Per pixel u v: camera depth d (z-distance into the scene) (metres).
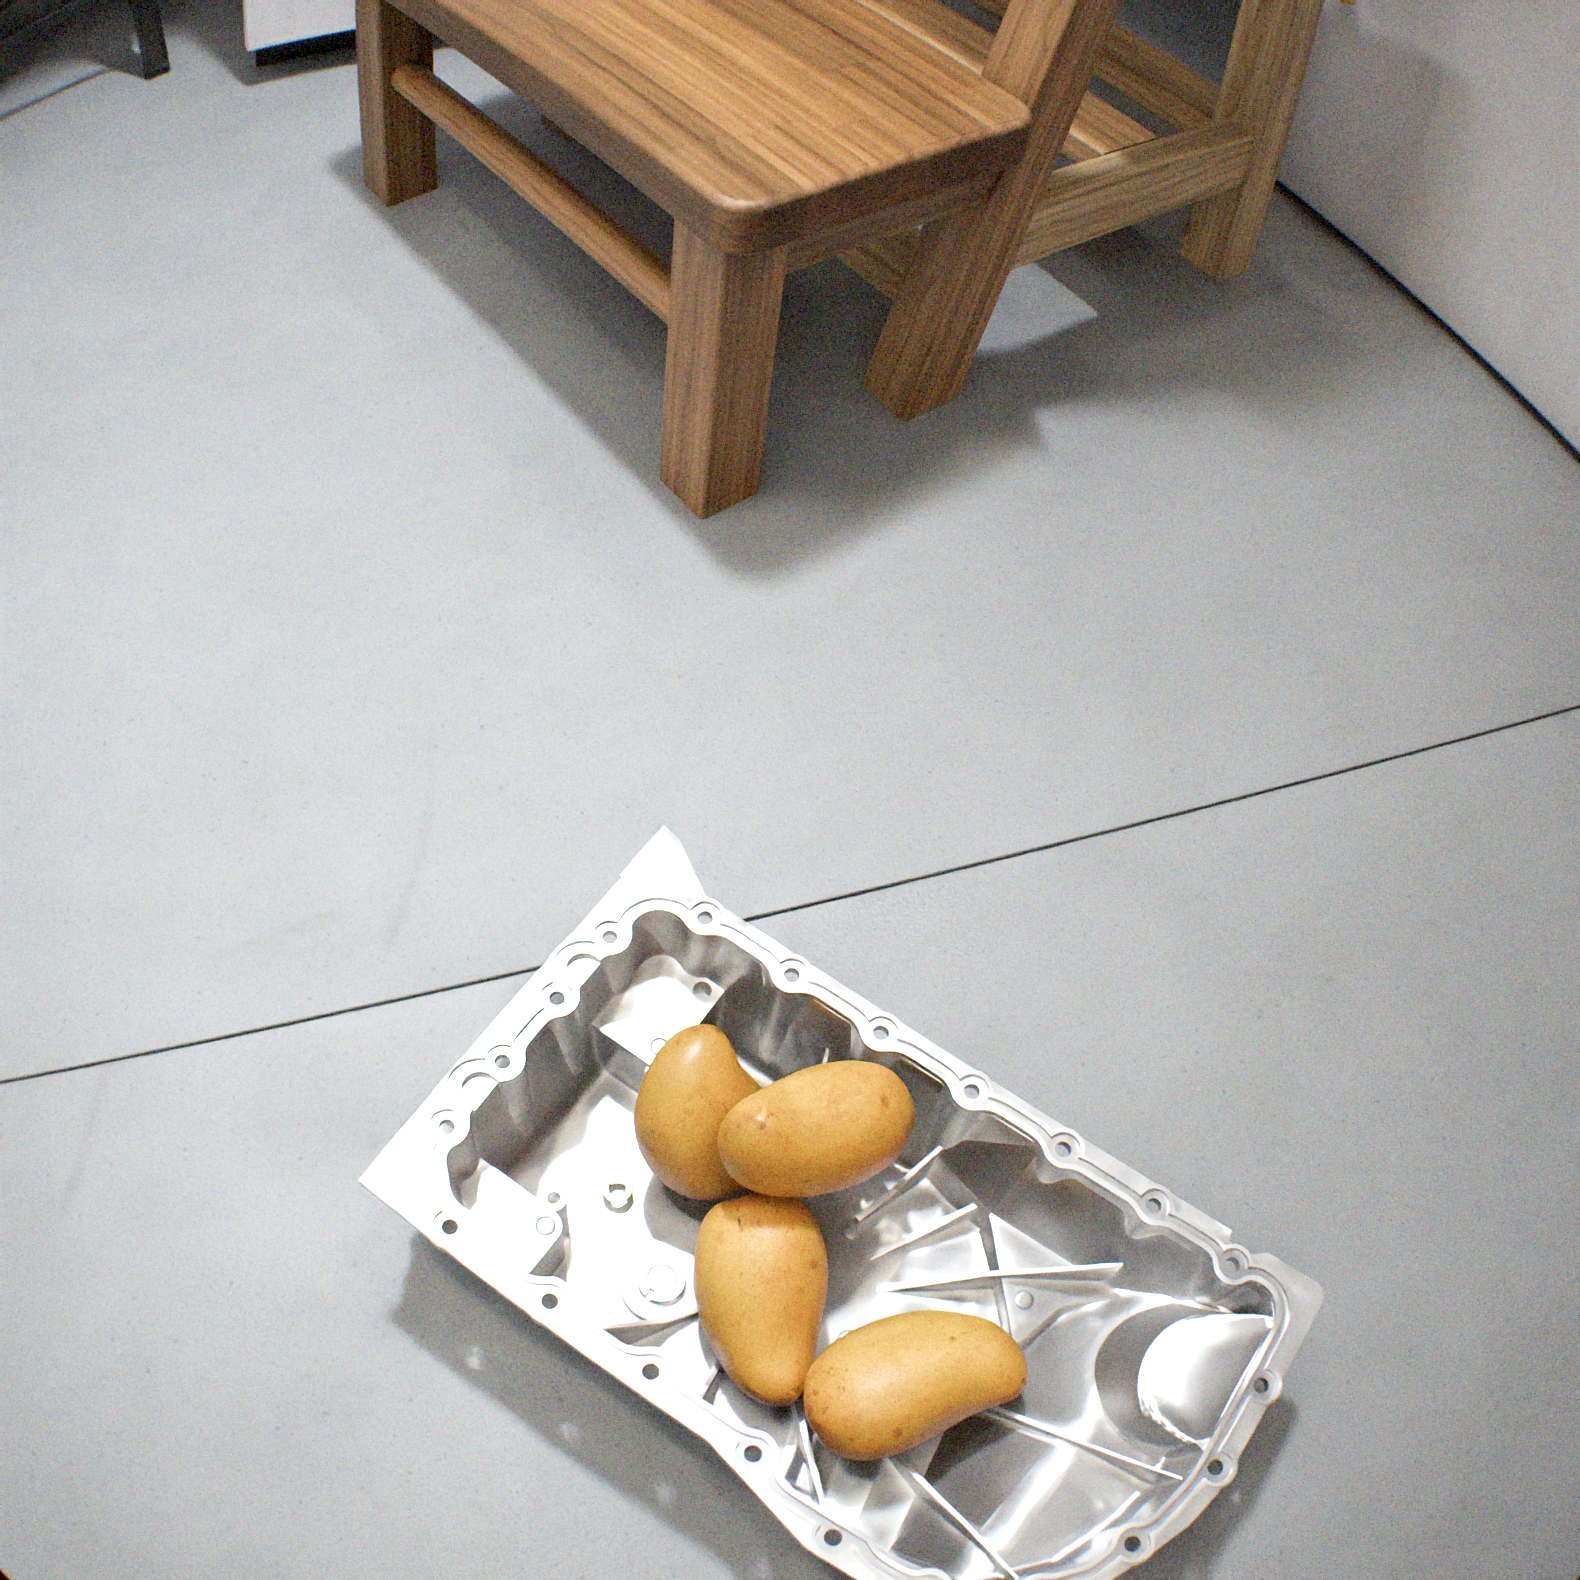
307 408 1.107
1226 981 0.906
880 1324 0.697
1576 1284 0.801
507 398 1.131
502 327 1.180
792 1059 0.811
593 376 1.155
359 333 1.163
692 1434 0.721
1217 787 0.990
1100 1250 0.737
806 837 0.934
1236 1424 0.646
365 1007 0.840
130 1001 0.819
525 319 1.188
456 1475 0.693
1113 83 1.293
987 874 0.932
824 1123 0.689
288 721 0.942
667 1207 0.786
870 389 1.174
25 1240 0.724
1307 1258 0.806
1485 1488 0.721
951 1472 0.693
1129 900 0.932
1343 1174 0.838
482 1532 0.677
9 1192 0.739
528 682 0.979
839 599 1.047
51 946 0.831
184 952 0.841
